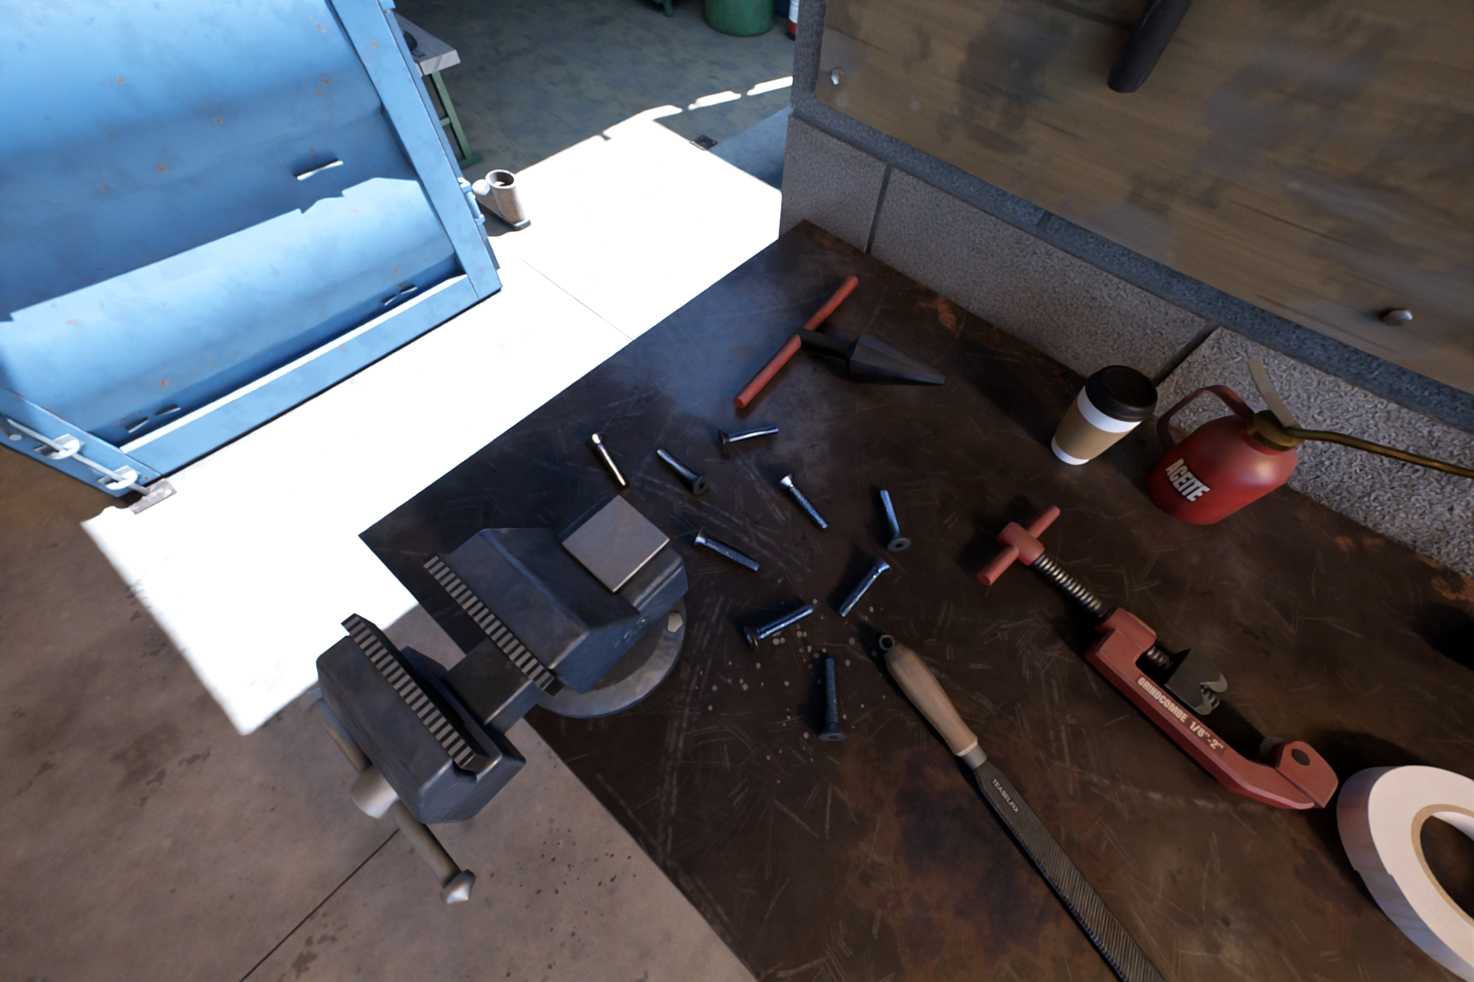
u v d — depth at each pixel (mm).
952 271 727
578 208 2218
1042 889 426
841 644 511
